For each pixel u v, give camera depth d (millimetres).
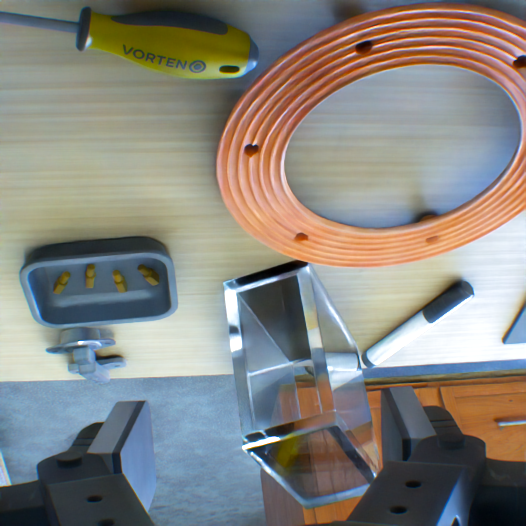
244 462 3184
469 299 753
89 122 556
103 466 151
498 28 504
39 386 2567
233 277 713
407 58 518
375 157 616
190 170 604
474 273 751
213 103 556
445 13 493
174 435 2933
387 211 667
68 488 129
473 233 670
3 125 548
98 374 757
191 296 728
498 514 144
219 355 810
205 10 496
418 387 2473
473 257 731
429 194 656
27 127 552
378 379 2502
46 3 477
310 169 618
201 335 778
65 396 2633
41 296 684
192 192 623
